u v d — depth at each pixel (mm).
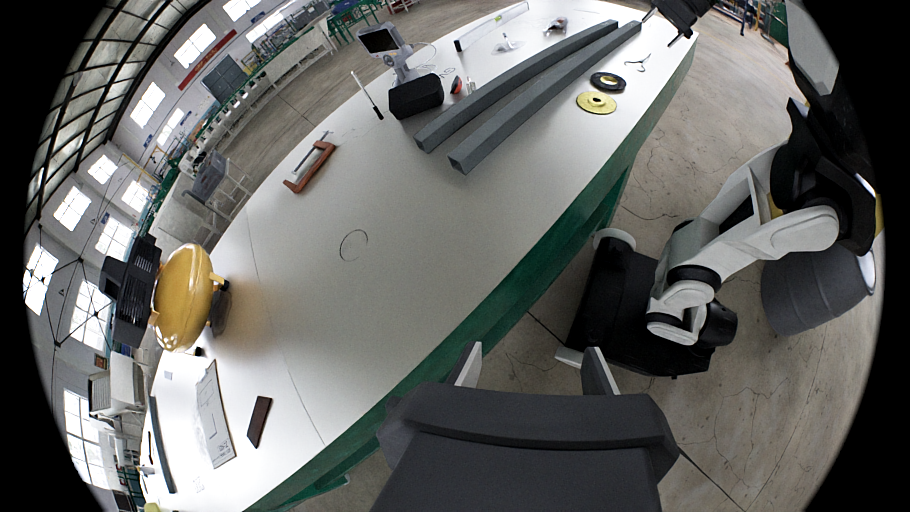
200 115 12392
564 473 53
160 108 8939
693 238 397
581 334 832
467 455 64
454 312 394
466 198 476
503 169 479
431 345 383
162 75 7415
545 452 62
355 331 432
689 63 641
